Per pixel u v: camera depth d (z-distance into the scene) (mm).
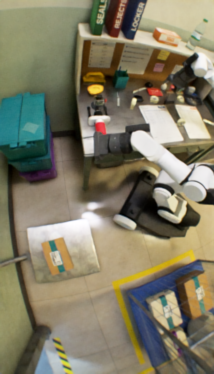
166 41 766
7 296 613
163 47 749
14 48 663
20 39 634
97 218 1337
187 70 712
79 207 1335
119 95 1007
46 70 883
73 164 1497
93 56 879
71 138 1615
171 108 1097
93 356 738
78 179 1446
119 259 1222
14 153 842
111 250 1241
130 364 753
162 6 681
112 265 1183
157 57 1001
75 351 729
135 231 1374
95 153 636
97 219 1333
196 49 920
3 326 443
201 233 1532
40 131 821
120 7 518
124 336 890
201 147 1181
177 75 783
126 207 1263
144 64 1037
